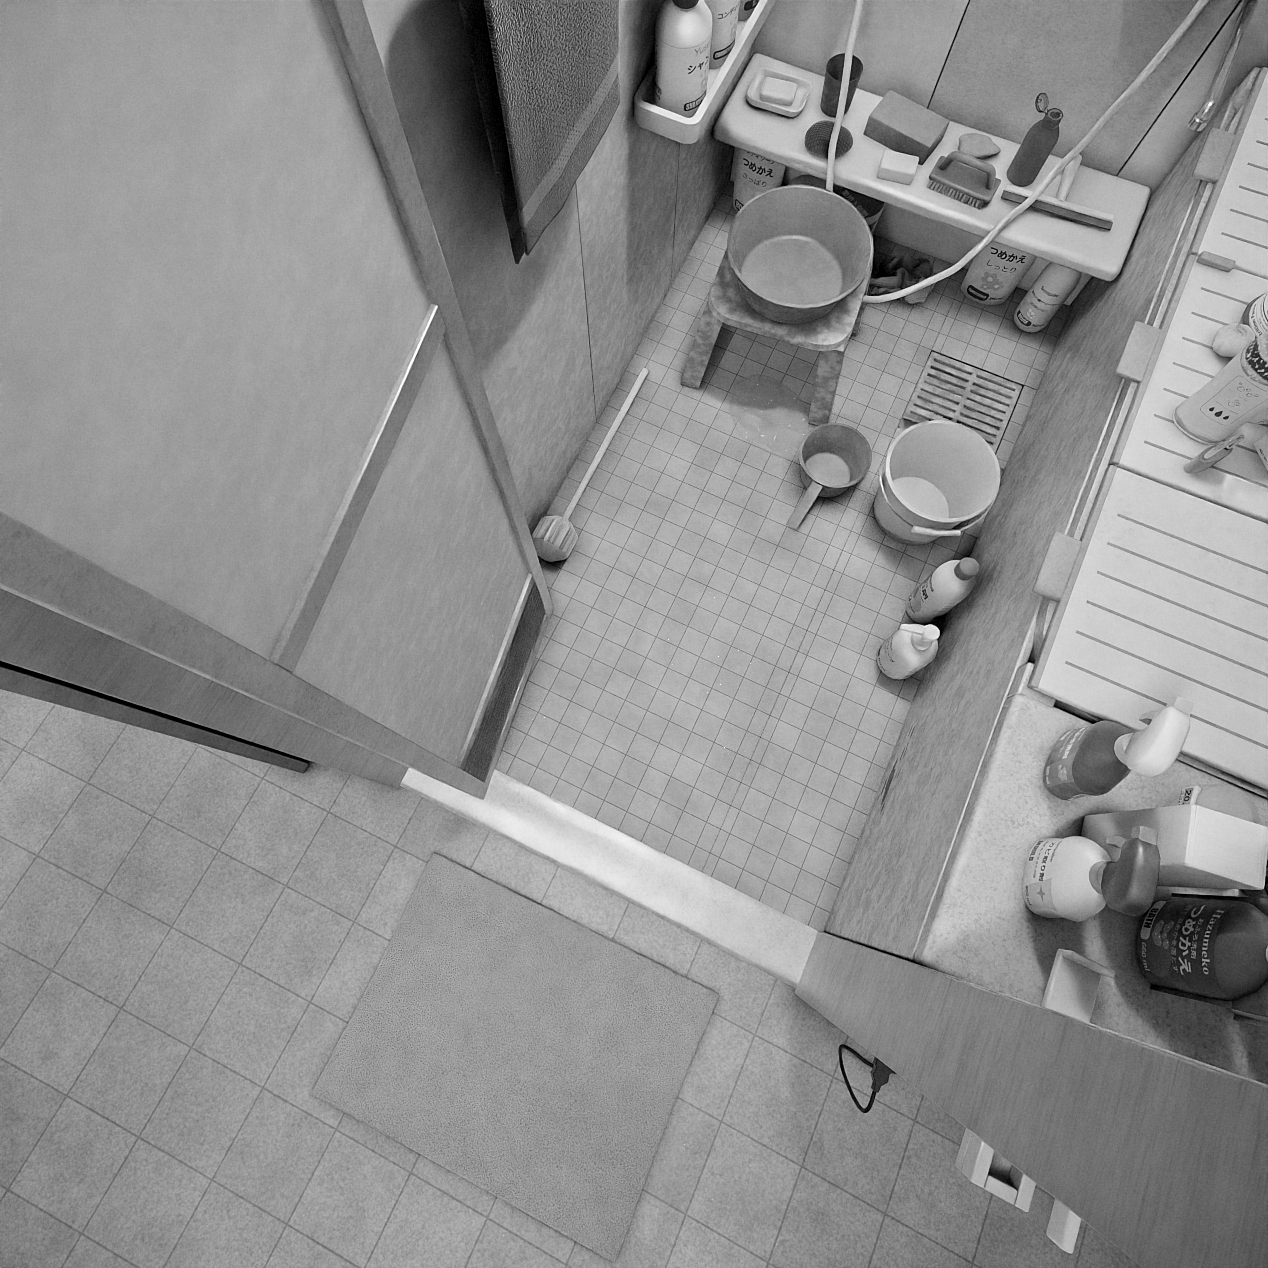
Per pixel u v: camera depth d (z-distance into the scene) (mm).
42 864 1606
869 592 1749
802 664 1706
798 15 1681
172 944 1562
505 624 1399
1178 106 1531
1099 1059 608
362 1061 1493
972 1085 764
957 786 1184
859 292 1669
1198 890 1055
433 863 1588
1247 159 1357
